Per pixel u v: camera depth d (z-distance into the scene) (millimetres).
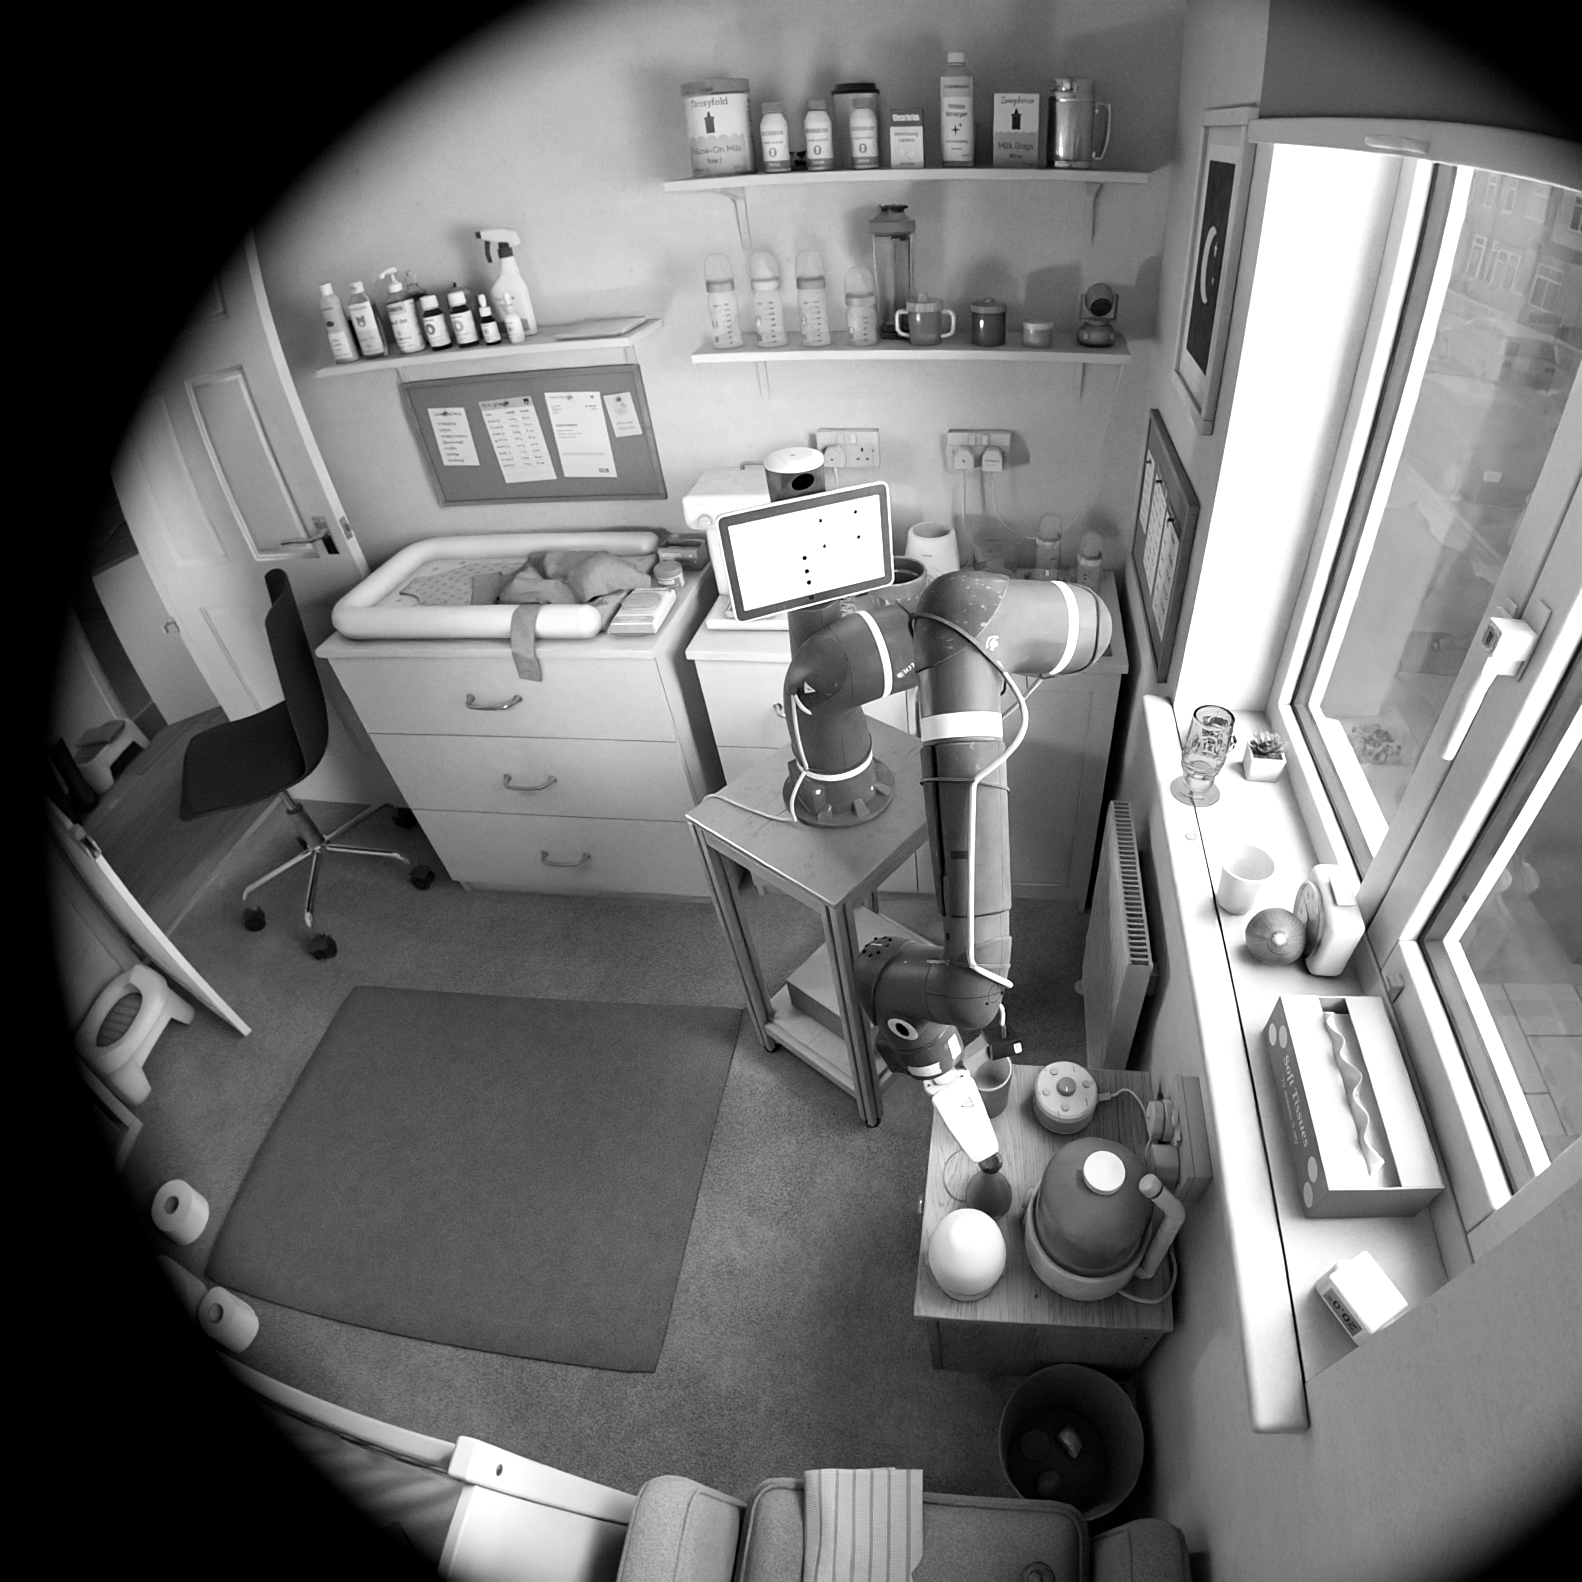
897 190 1513
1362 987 938
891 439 1865
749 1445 1354
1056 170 1321
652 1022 2022
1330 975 944
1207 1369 932
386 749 1958
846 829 1414
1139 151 1435
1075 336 1650
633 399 1815
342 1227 1598
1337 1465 555
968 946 816
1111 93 1370
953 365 1744
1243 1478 756
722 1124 1831
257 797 1875
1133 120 1399
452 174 1486
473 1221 1632
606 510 2023
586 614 1692
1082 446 1846
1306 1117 764
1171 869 1103
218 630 2196
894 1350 1484
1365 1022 829
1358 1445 528
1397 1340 499
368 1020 2003
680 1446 1347
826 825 1410
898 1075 1926
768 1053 1970
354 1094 1842
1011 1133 1253
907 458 1893
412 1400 1362
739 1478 1313
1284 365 996
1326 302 939
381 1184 1679
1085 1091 1235
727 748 1948
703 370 1777
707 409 1838
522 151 1463
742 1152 1782
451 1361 1426
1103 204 1506
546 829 2117
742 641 1780
